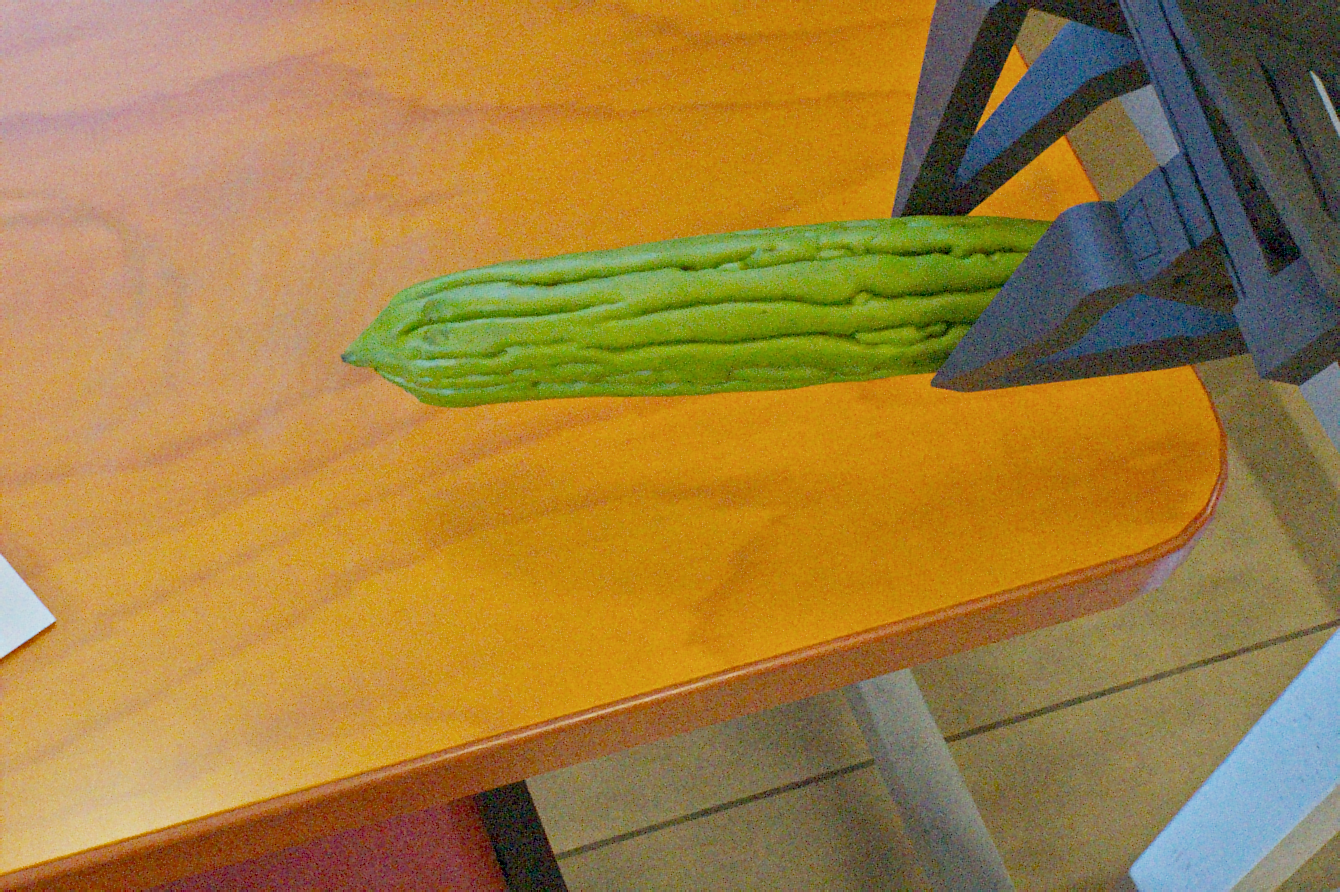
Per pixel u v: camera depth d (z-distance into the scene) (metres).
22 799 0.478
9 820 0.475
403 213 0.570
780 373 0.453
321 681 0.498
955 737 1.311
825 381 0.461
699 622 0.514
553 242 0.569
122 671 0.496
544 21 0.609
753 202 0.581
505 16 0.609
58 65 0.588
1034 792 1.296
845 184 0.587
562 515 0.526
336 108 0.587
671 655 0.509
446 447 0.534
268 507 0.521
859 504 0.534
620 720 0.506
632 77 0.601
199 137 0.579
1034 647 1.347
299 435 0.532
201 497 0.521
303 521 0.520
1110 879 1.270
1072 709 1.327
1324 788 0.703
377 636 0.505
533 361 0.455
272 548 0.516
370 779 0.489
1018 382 0.446
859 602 0.520
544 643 0.508
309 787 0.485
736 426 0.543
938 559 0.528
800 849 1.266
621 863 1.253
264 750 0.489
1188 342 0.414
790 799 1.282
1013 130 0.455
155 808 0.479
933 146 0.449
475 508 0.525
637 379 0.457
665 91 0.599
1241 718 1.332
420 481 0.528
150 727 0.489
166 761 0.485
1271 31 0.375
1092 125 1.575
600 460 0.535
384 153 0.580
